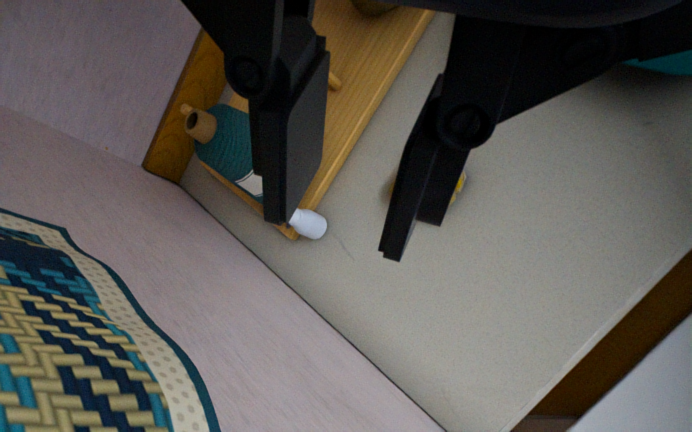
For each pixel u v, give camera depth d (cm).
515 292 47.3
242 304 49.9
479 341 49.3
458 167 12.0
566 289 44.4
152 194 68.2
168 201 69.9
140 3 65.0
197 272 50.6
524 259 46.9
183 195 79.1
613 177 42.5
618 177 42.2
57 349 20.9
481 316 49.3
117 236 46.6
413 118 55.2
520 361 46.7
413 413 50.7
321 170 61.5
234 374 35.8
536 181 46.5
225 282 52.9
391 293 56.0
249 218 71.8
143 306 37.0
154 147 76.9
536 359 45.8
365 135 59.3
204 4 11.4
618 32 8.6
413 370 53.8
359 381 49.8
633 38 8.8
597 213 43.1
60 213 43.5
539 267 46.0
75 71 66.1
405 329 54.7
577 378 79.2
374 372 55.2
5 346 19.4
